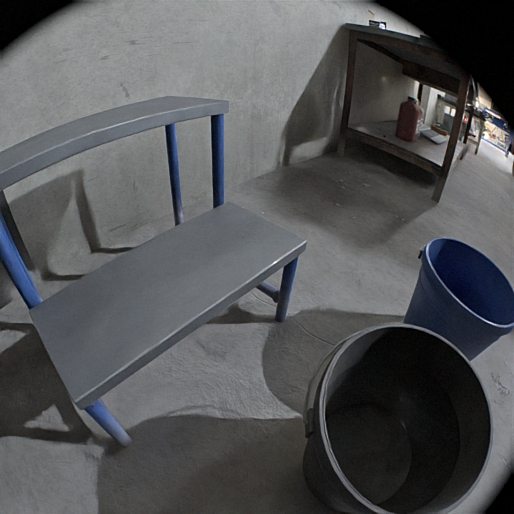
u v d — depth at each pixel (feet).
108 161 2.383
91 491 1.332
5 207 1.857
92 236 2.722
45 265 2.479
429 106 7.501
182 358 1.992
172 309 1.326
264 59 2.744
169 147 2.040
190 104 1.410
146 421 1.672
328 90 3.884
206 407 1.746
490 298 1.599
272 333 2.130
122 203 2.767
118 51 1.721
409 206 3.648
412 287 2.457
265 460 1.507
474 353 1.410
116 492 1.347
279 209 3.345
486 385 1.667
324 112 4.170
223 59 2.431
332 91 3.967
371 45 3.612
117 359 1.143
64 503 1.250
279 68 2.979
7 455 1.393
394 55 4.351
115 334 1.229
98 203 2.567
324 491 1.046
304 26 2.682
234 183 3.754
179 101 1.529
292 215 3.256
